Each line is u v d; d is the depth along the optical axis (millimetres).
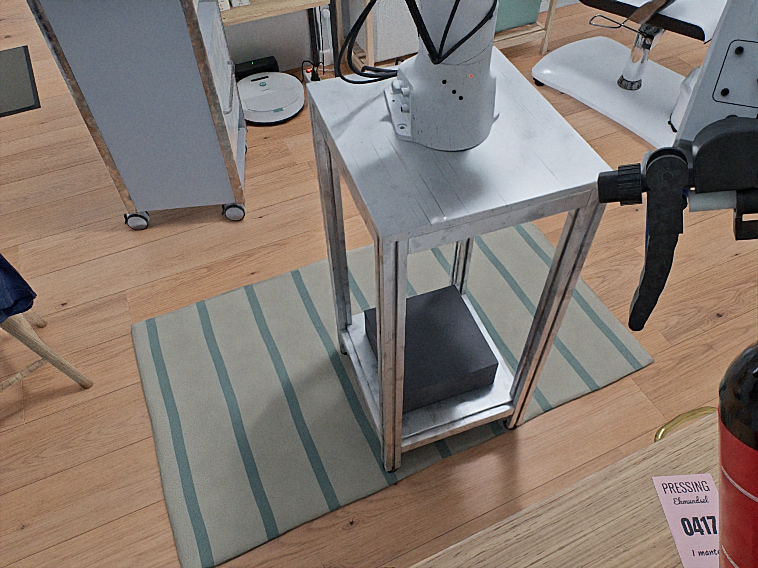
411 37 2491
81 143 2405
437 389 1398
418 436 1408
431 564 528
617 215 2107
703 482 573
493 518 1427
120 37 1542
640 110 2422
